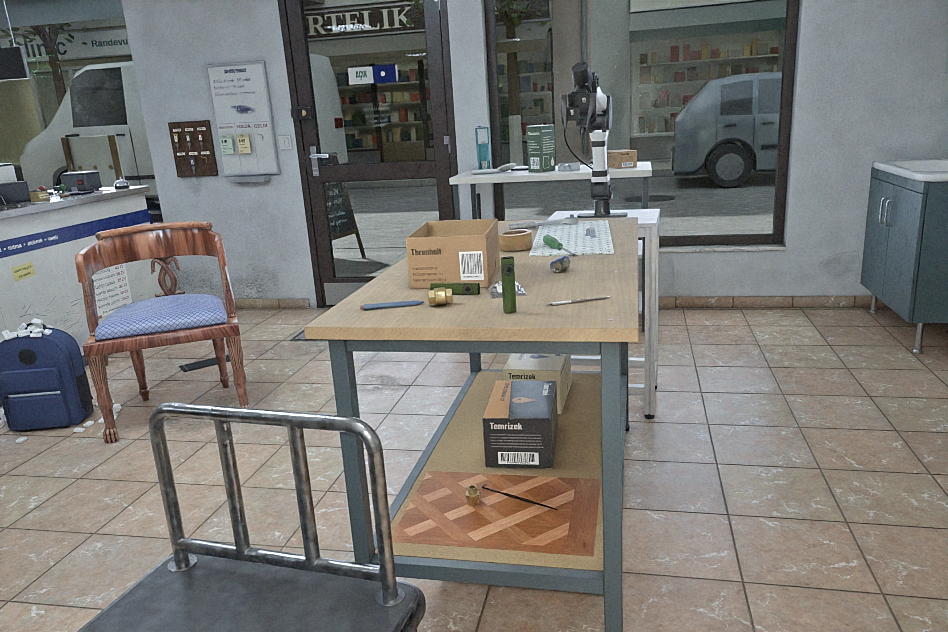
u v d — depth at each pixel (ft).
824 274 14.083
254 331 15.024
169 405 5.104
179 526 5.433
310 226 16.018
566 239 7.642
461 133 14.752
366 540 5.646
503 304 5.097
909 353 11.564
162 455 5.253
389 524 4.834
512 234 7.483
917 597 6.139
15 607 6.740
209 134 15.841
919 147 13.133
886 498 7.594
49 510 8.413
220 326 10.158
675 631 5.890
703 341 12.707
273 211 16.114
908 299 11.326
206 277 16.948
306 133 15.444
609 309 5.037
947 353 11.470
